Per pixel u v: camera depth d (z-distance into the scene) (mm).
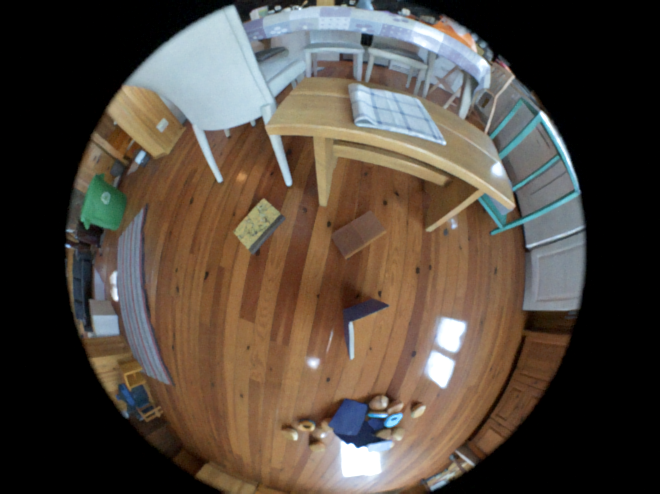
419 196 730
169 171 853
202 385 558
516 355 472
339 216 717
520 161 543
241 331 633
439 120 295
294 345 621
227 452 390
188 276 684
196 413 490
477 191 337
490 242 673
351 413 506
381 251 684
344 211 721
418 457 351
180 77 121
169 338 612
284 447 467
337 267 677
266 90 308
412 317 627
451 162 264
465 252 670
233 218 733
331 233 704
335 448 467
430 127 276
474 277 643
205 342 618
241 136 850
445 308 624
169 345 602
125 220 815
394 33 136
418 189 737
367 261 683
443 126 293
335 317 649
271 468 372
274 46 869
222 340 623
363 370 589
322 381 584
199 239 720
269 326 637
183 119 1000
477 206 718
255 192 754
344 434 464
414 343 602
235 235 716
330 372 593
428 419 480
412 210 716
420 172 512
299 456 442
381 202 726
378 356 600
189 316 644
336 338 623
